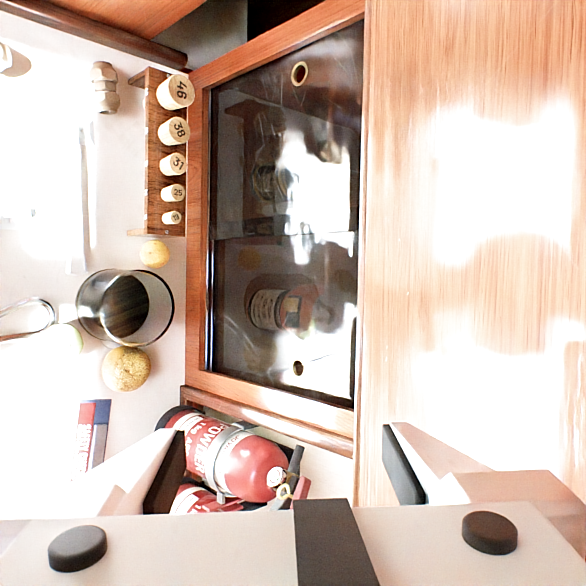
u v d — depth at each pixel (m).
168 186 0.756
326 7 0.616
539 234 0.186
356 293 0.714
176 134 0.724
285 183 0.833
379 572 0.052
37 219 0.691
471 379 0.229
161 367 0.838
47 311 0.703
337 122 0.672
